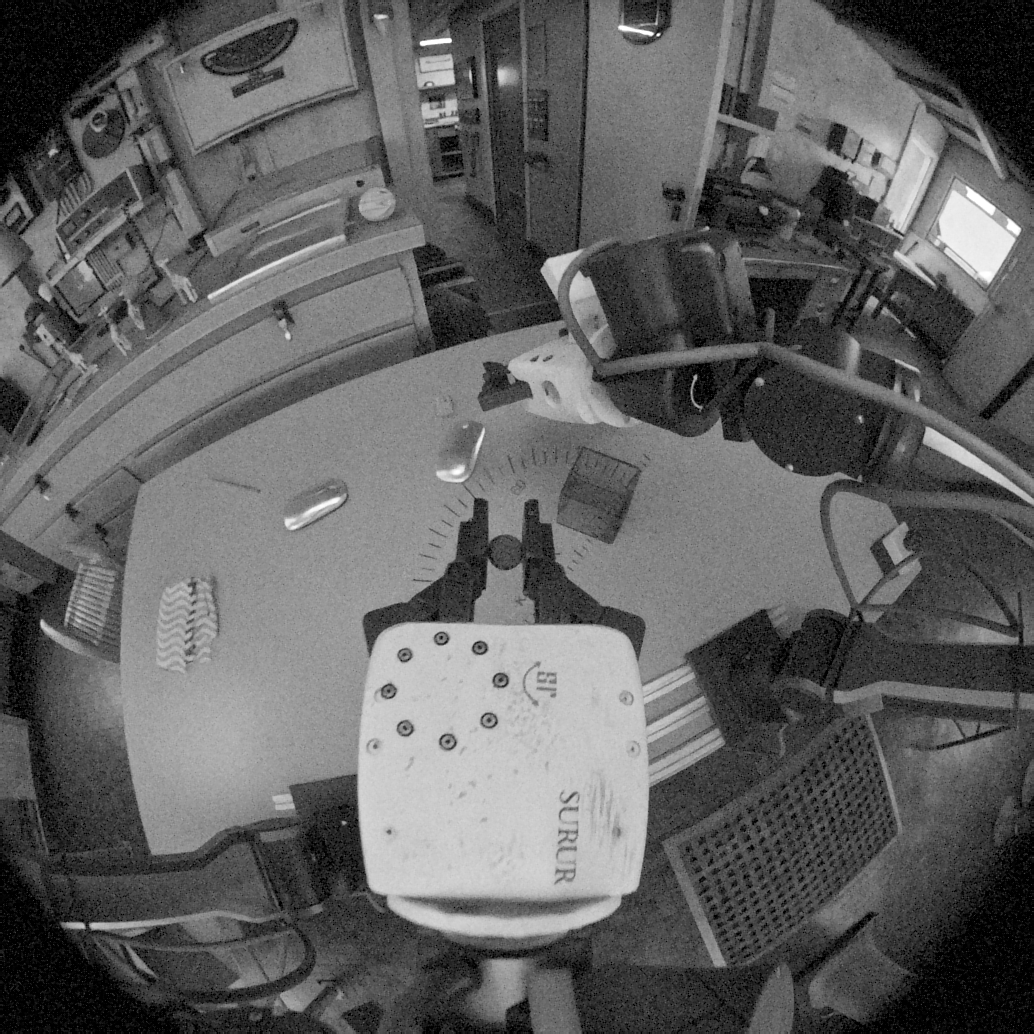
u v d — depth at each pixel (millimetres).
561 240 1927
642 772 96
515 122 1656
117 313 601
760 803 849
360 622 434
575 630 132
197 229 713
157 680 381
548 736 101
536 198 1928
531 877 70
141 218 635
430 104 3029
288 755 352
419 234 545
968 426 74
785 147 1141
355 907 722
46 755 705
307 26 312
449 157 3905
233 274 514
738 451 536
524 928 53
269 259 531
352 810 300
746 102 830
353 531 493
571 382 221
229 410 695
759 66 657
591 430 559
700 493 503
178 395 590
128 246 666
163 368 526
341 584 457
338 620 435
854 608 227
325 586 456
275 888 147
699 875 749
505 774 92
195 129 441
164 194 563
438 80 2713
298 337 646
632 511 493
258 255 546
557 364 229
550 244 2079
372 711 105
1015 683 71
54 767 690
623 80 698
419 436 565
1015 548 1114
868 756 836
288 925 130
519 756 96
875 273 1226
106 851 493
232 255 627
